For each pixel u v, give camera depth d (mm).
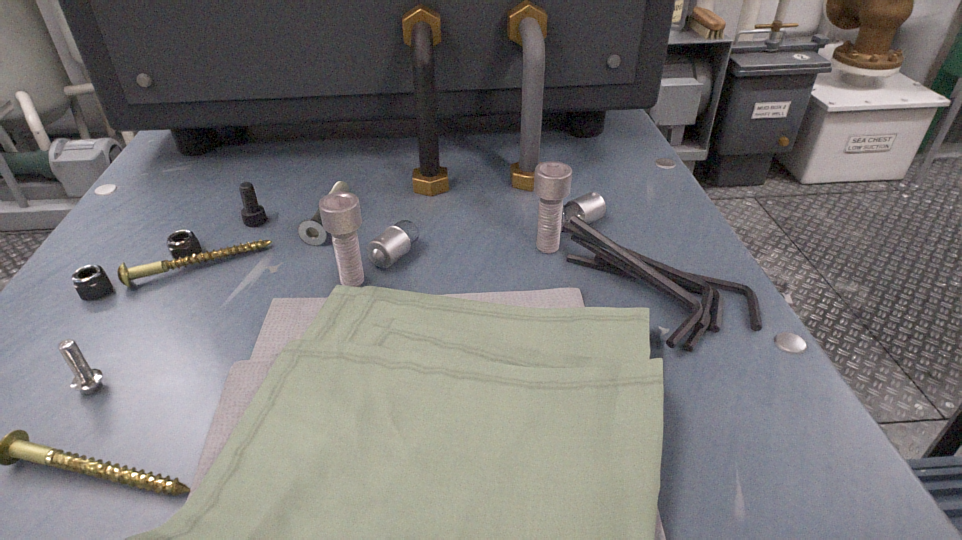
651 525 176
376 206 352
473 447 208
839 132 1931
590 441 205
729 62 1804
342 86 365
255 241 315
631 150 402
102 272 288
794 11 2348
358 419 218
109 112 368
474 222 336
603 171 380
